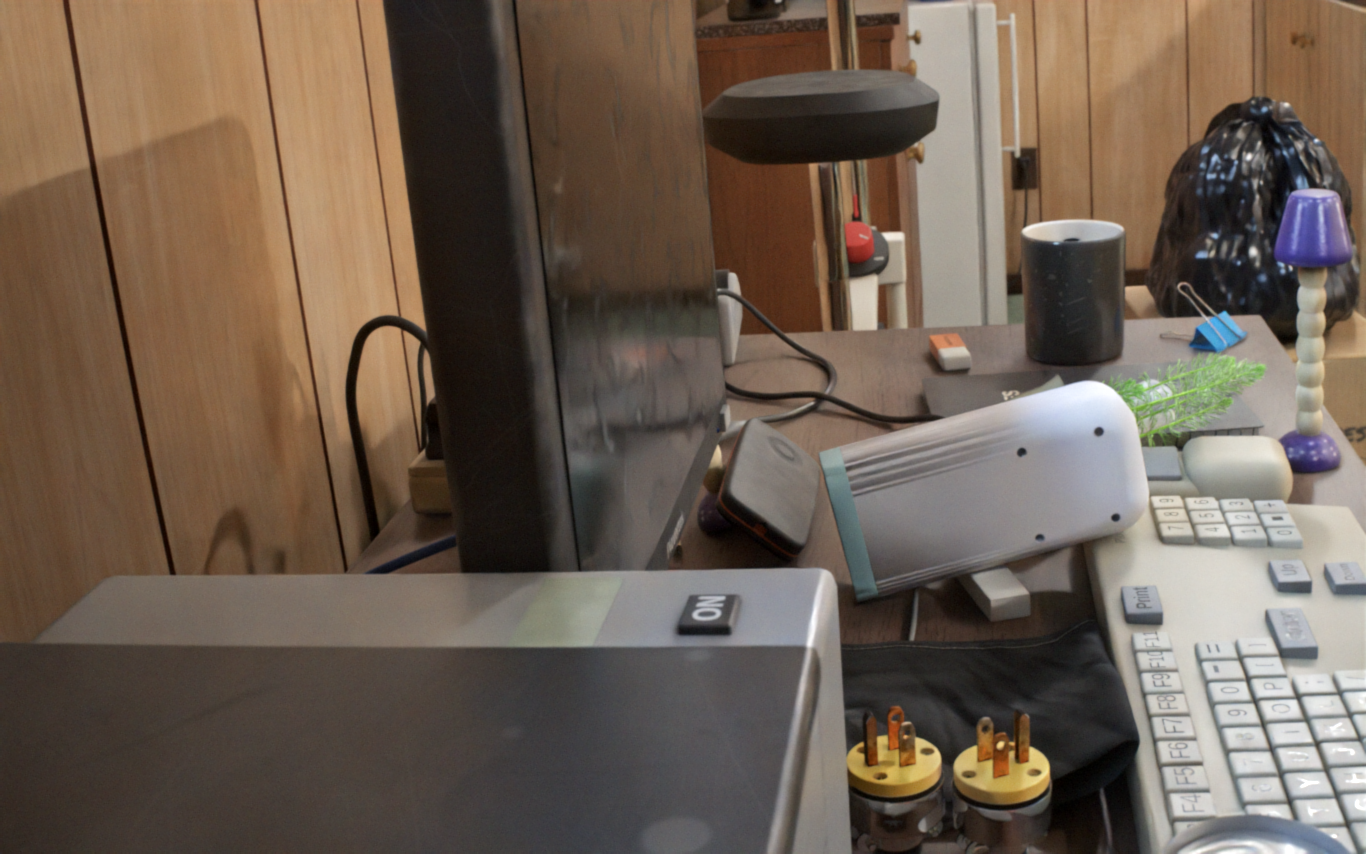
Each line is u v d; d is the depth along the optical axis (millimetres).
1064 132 4147
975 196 3706
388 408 1180
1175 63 4041
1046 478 772
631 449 617
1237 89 4036
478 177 474
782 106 1477
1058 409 770
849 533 781
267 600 502
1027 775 560
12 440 695
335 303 1084
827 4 1898
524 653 419
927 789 562
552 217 508
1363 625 694
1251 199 1364
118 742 388
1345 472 913
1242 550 778
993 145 3660
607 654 415
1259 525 797
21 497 701
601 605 477
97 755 382
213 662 429
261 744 382
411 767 366
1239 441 888
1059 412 769
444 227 481
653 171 680
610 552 575
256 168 962
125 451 797
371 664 420
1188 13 3993
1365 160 3049
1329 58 3278
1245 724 606
